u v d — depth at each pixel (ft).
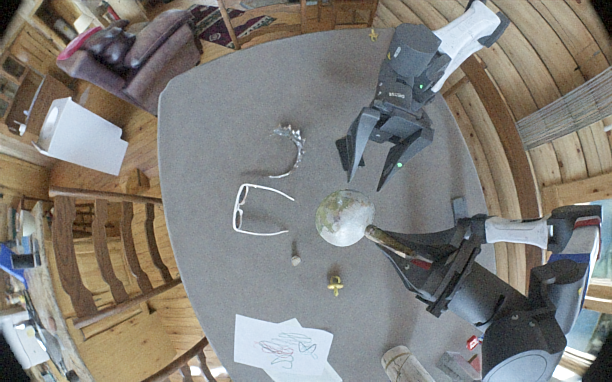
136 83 2.984
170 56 3.444
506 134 1.739
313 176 1.709
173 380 3.066
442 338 1.385
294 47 1.986
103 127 3.288
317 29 5.136
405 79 0.714
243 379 1.310
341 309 1.500
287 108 1.827
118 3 3.021
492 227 1.056
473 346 1.270
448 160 1.745
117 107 4.737
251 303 1.506
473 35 0.570
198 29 5.279
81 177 4.260
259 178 1.705
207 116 1.821
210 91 1.879
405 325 1.448
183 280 1.500
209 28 5.253
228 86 1.886
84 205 3.040
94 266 2.244
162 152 1.733
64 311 0.982
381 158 1.741
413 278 0.464
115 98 4.832
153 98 3.940
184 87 1.903
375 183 1.699
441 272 0.423
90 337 1.250
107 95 4.902
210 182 1.698
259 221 1.640
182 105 1.855
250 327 1.456
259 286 1.538
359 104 1.840
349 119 1.808
